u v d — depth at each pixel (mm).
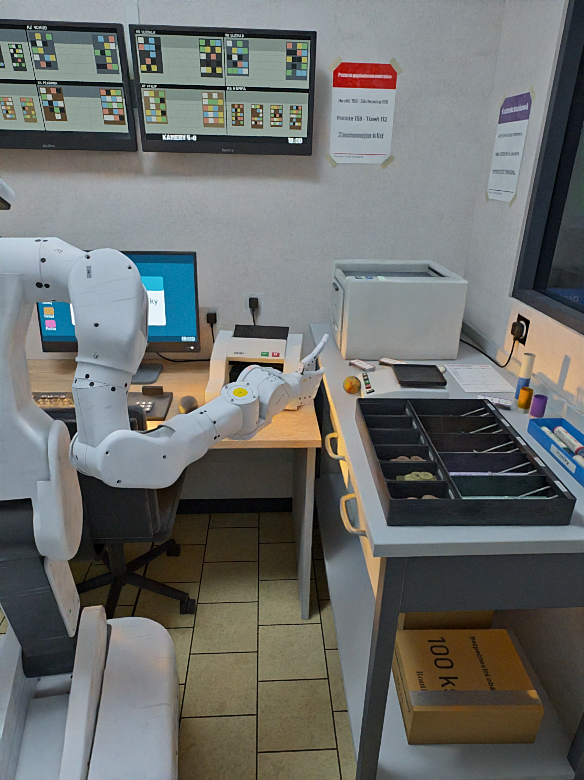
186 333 1771
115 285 781
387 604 909
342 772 1346
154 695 1135
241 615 1805
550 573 915
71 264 791
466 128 1745
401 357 1616
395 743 1203
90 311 772
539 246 1509
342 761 1371
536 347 1432
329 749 1399
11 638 1118
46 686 1318
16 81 1533
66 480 920
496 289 1676
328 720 1471
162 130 1620
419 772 1146
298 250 1877
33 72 1524
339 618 1530
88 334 773
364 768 1098
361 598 1602
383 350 1603
